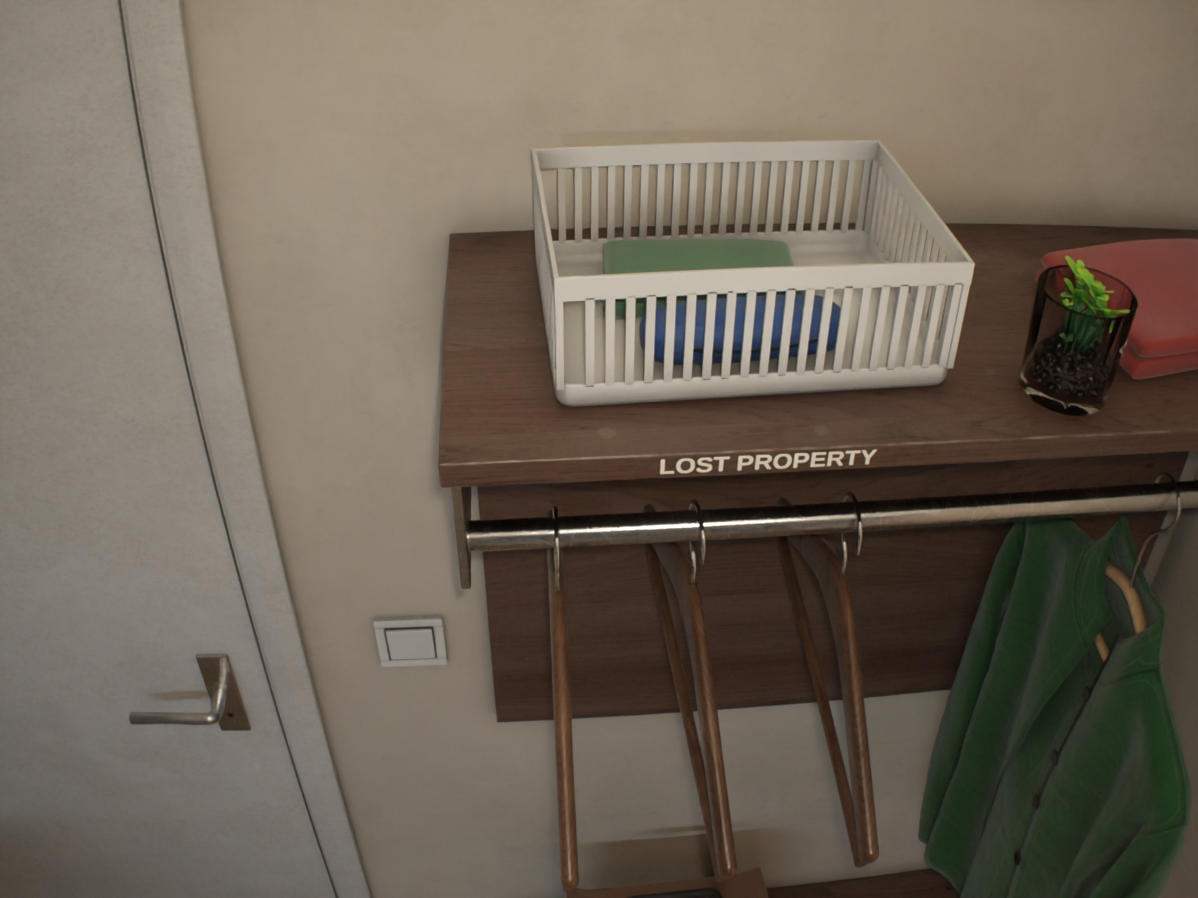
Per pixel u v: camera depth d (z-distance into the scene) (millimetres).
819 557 1036
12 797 1586
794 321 871
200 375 1134
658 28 961
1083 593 1104
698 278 794
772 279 800
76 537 1271
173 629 1372
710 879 1590
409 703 1476
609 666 1434
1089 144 1048
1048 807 1152
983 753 1399
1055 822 1144
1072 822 1119
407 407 1189
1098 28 971
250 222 1046
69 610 1343
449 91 984
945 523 941
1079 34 976
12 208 1012
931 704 1561
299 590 1339
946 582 1389
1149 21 966
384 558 1316
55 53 923
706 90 1000
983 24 969
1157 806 923
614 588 1350
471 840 1683
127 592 1330
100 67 938
